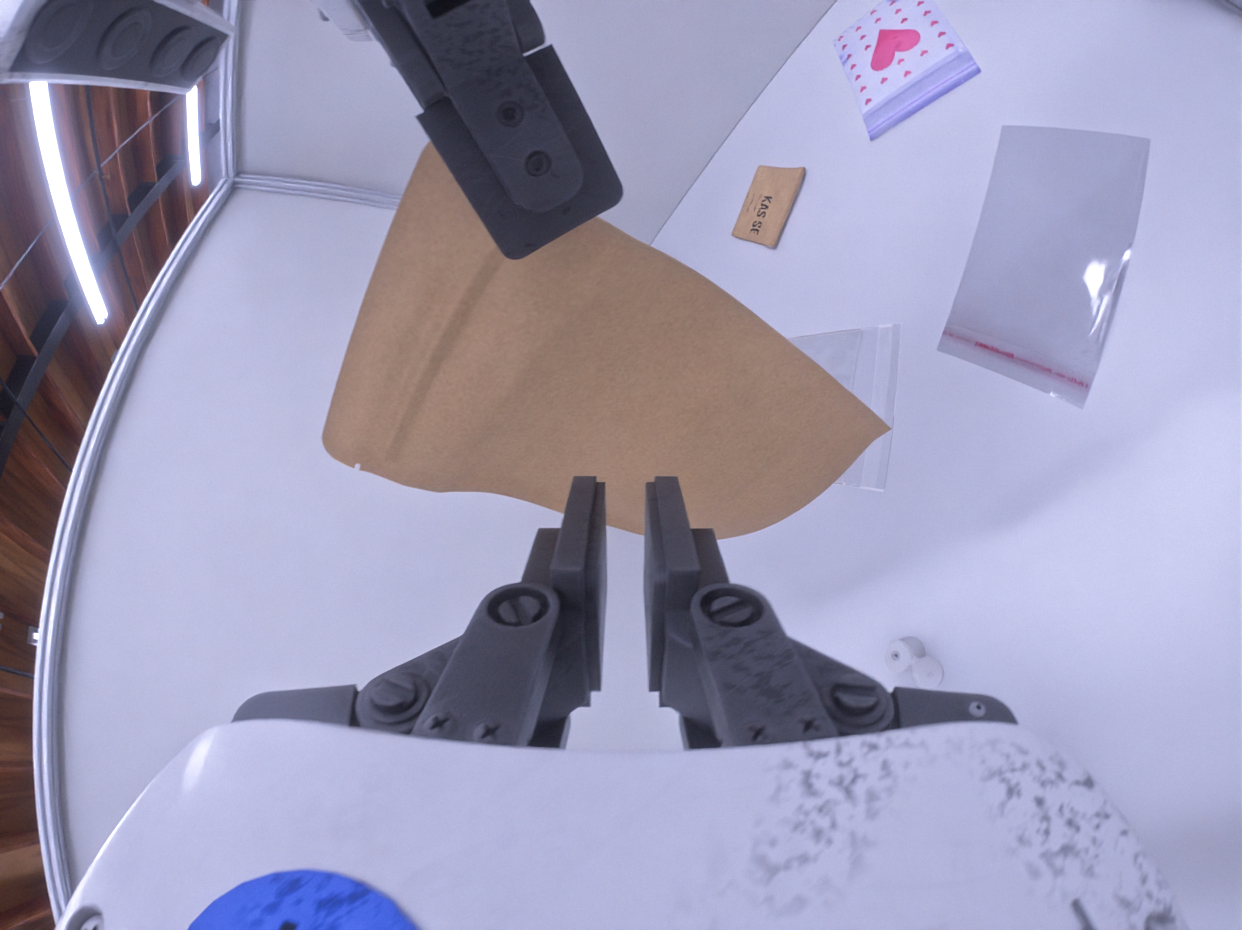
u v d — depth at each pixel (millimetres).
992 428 309
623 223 784
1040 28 205
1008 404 297
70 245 1771
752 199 572
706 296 142
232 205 514
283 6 323
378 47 424
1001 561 295
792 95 506
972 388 325
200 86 2921
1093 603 227
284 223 549
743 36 478
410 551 473
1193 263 155
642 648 552
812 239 487
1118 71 159
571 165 86
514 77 71
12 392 1707
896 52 350
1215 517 154
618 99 566
